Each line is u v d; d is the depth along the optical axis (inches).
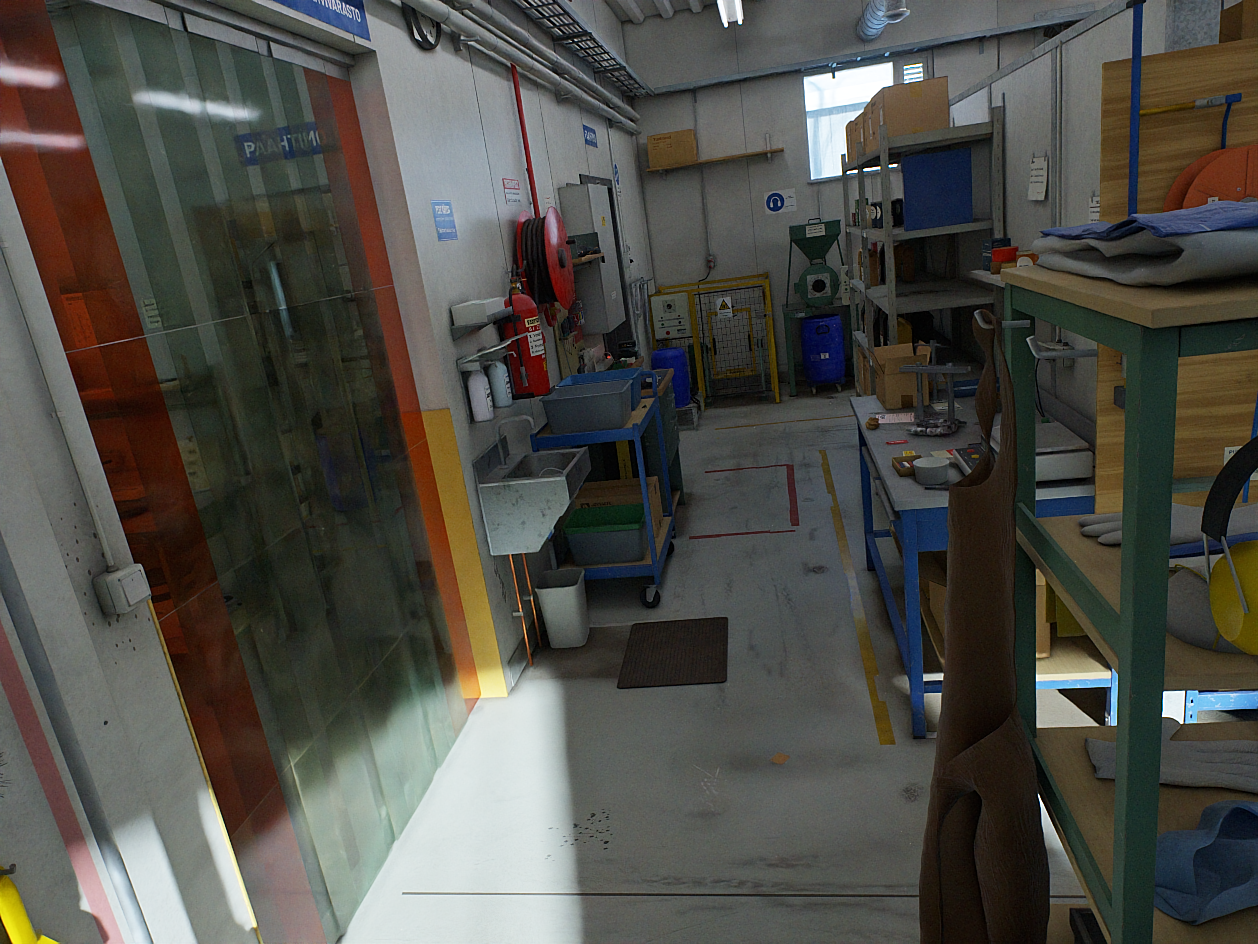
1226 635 27.77
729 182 324.98
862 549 170.93
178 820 63.61
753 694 125.32
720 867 93.01
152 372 158.11
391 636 162.38
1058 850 88.66
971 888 48.90
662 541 166.63
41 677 49.92
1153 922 36.56
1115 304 29.40
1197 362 87.80
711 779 107.76
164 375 157.92
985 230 157.08
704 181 326.26
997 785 43.35
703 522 198.99
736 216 328.32
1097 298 30.99
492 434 138.59
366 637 163.53
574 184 204.62
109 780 57.14
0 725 49.83
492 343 142.49
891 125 144.33
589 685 134.43
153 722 62.04
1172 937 35.73
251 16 87.24
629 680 133.88
